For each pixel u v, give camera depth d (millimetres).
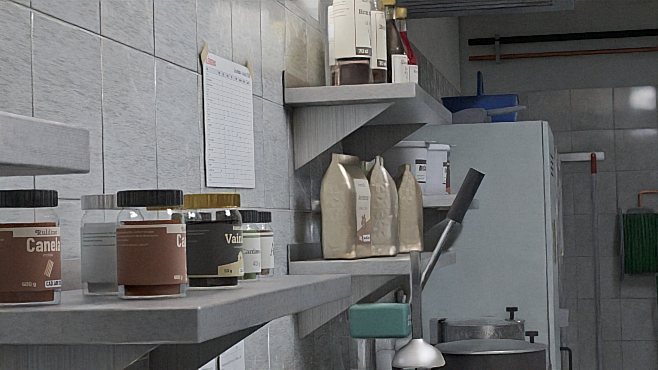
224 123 2108
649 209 6172
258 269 1547
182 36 1912
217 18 2101
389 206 2689
